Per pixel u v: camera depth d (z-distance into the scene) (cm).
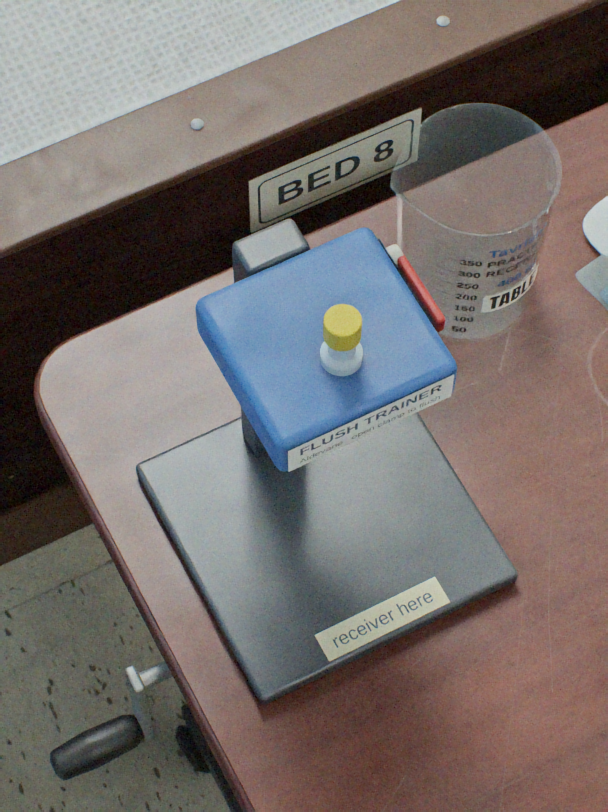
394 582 103.1
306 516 104.9
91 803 177.8
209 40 131.7
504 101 124.2
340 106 114.3
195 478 105.9
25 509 136.9
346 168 121.3
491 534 104.5
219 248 122.1
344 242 90.6
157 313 112.1
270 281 89.6
